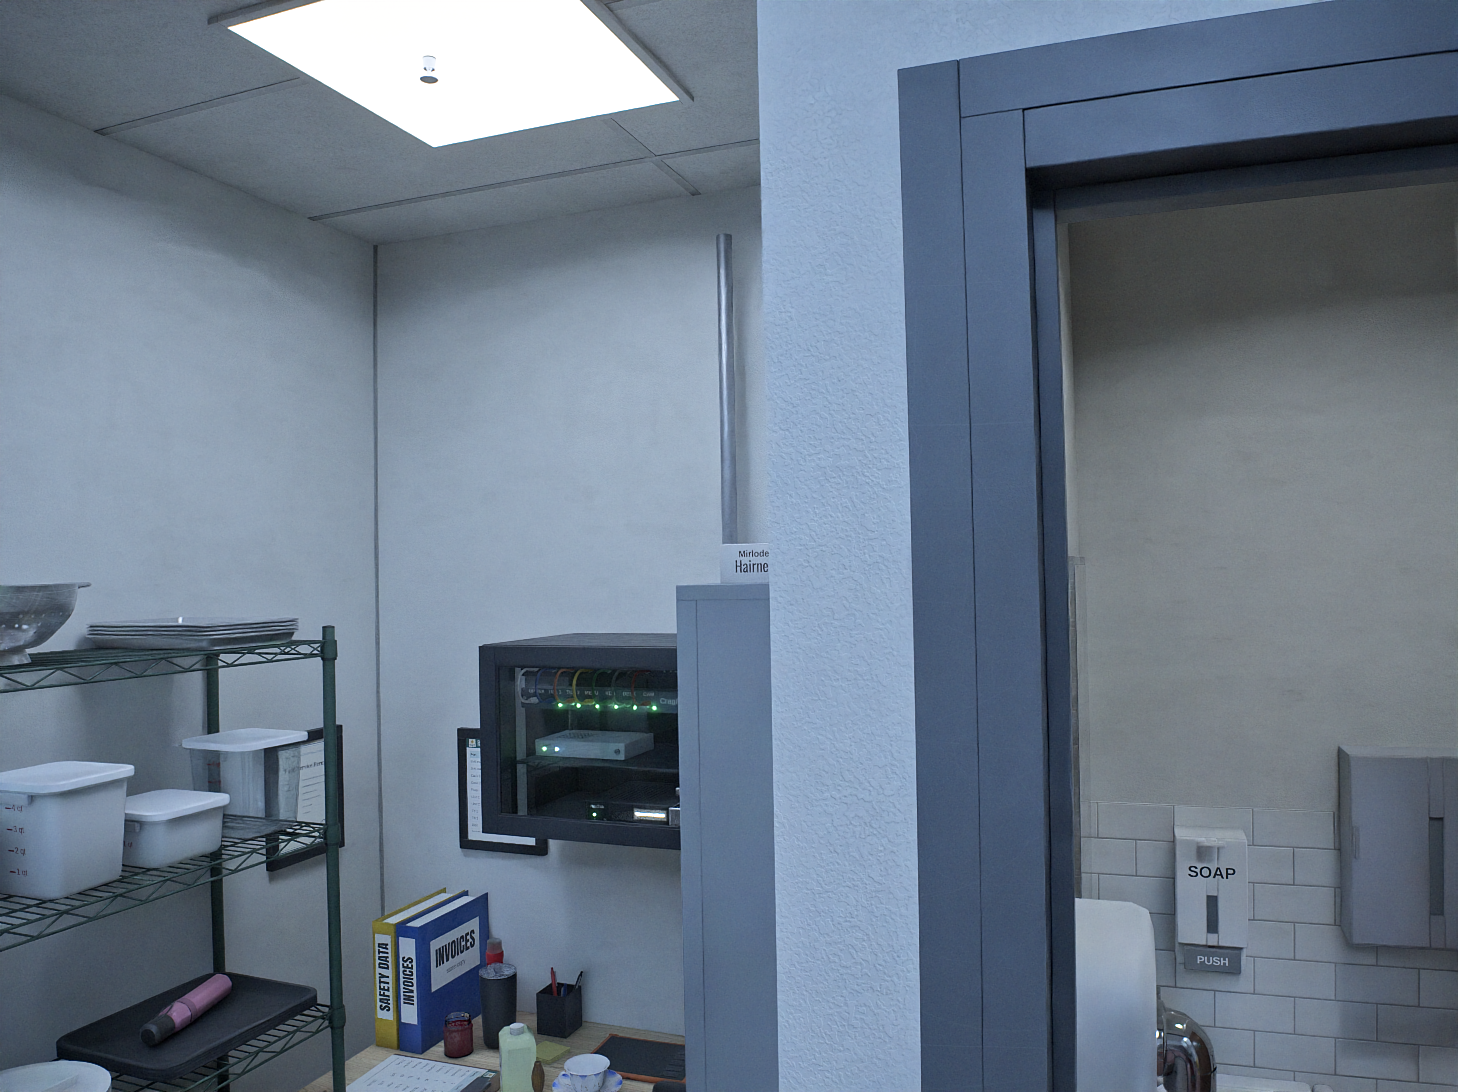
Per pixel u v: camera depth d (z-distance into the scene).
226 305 2.395
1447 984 1.970
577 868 2.633
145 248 2.189
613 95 1.983
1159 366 2.188
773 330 0.633
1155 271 2.193
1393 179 0.559
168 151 2.194
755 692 1.412
